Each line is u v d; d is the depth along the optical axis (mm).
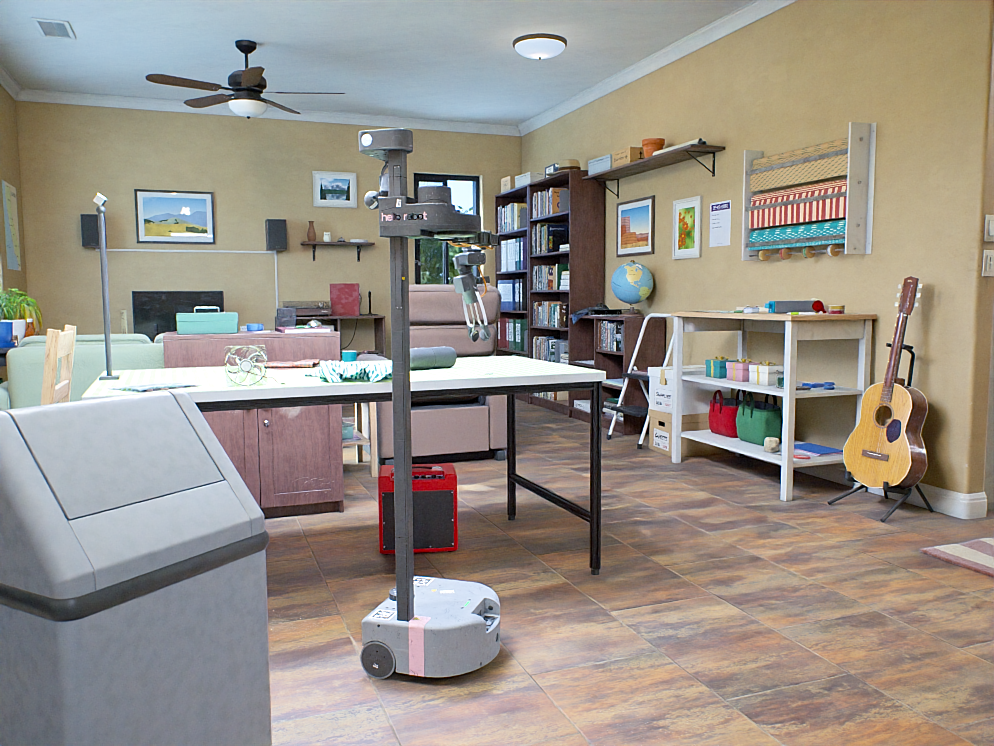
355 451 5175
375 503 3877
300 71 6067
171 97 6838
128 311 6988
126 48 5483
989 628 2398
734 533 3361
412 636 2058
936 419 3682
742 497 3955
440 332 4548
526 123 7866
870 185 3982
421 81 6368
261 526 1281
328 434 3651
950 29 3535
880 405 3692
